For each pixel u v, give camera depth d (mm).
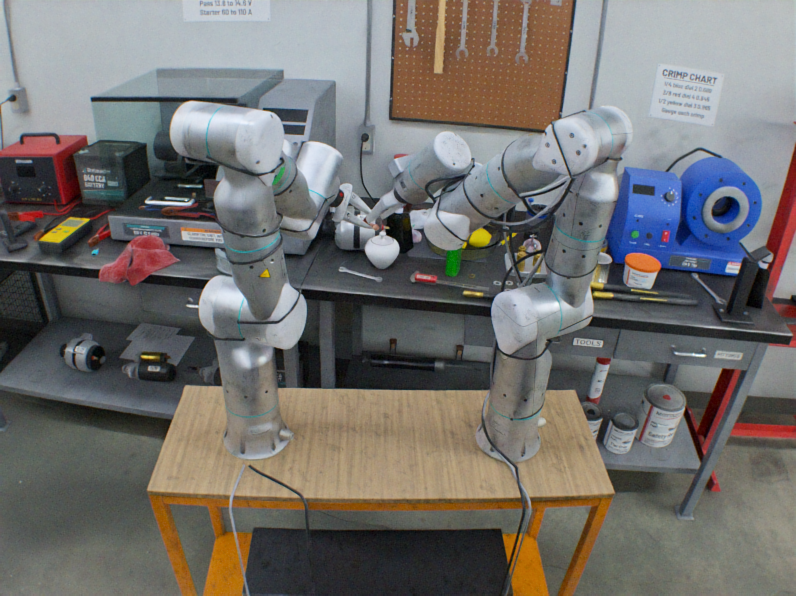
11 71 2286
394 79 2132
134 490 2218
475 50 2044
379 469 1390
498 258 1997
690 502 2131
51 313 2803
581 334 1797
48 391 2372
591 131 1003
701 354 1742
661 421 2166
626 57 2003
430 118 2189
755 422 2638
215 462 1383
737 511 2188
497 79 2086
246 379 1294
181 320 2835
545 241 2122
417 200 1478
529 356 1277
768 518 2146
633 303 1786
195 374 2525
